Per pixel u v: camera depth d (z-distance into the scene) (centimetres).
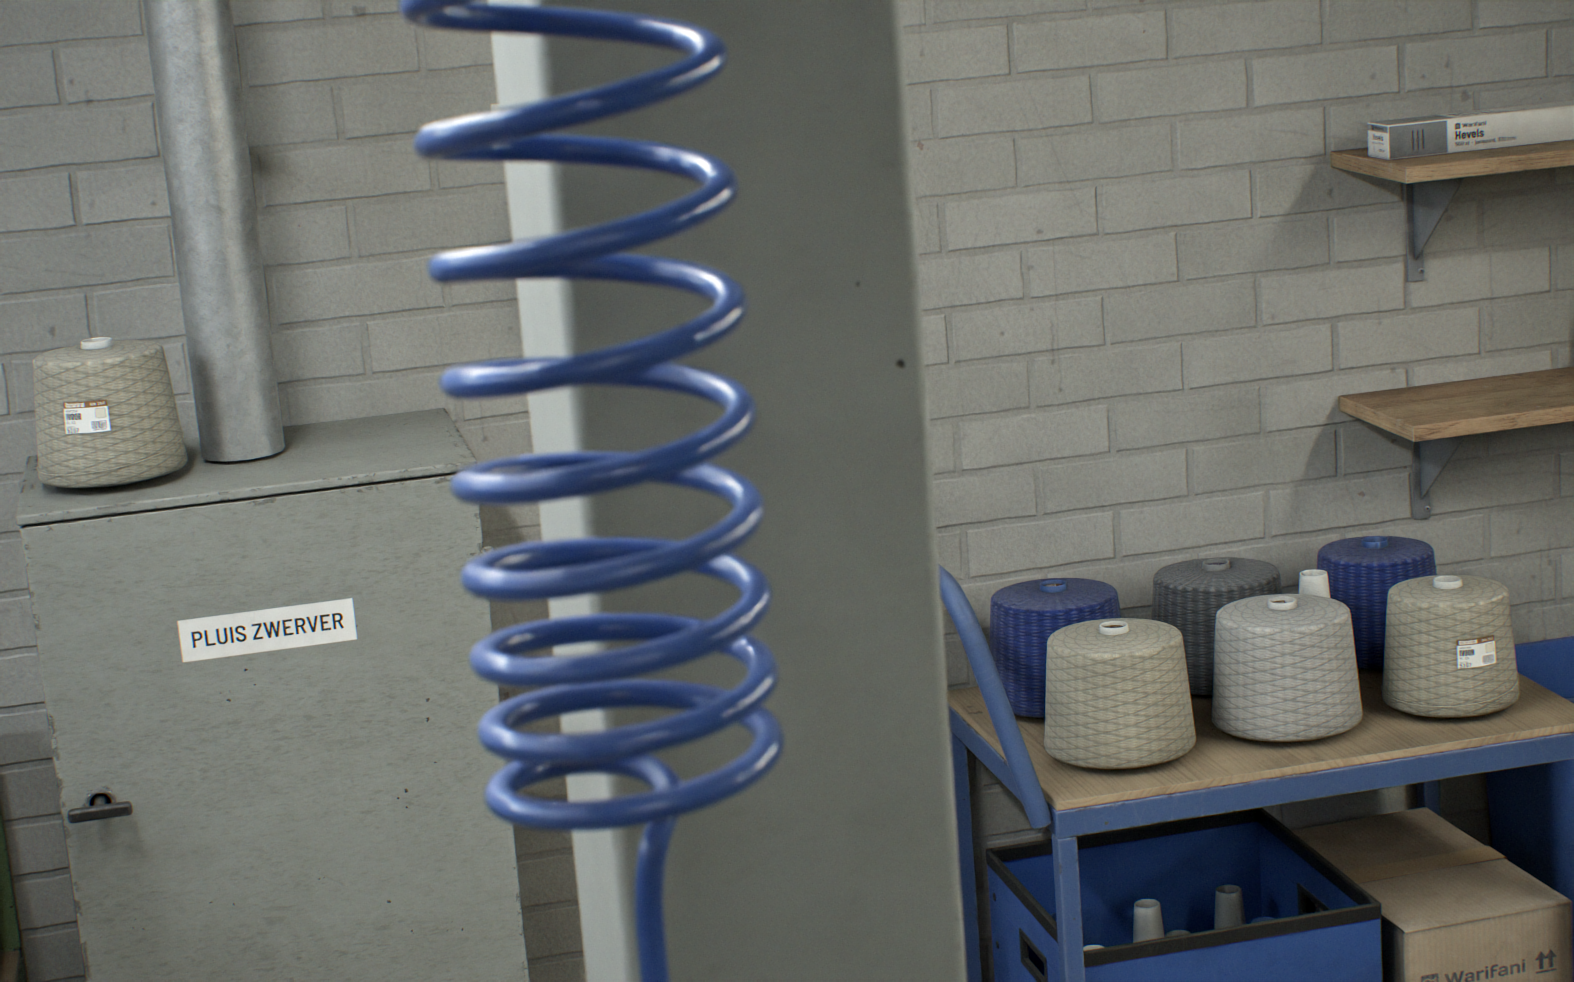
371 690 328.7
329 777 329.7
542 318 141.6
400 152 352.5
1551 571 401.9
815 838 142.7
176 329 350.7
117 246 346.9
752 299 136.1
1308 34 376.8
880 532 140.1
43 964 363.4
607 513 136.7
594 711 141.0
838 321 137.4
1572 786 378.0
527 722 116.5
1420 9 379.7
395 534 325.5
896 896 144.4
